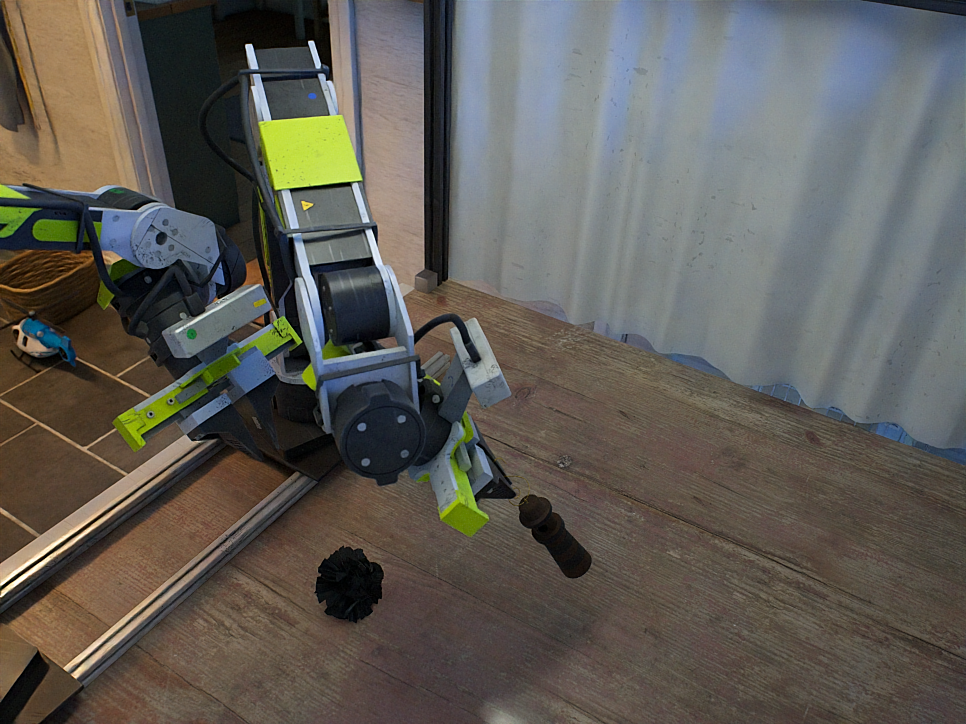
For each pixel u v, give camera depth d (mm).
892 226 966
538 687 766
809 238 1025
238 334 2766
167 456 1003
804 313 1096
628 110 1083
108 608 818
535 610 837
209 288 756
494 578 868
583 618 831
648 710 752
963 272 963
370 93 1909
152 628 801
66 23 2382
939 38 847
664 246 1153
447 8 1107
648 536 924
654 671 785
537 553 898
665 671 786
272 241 814
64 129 2654
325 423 580
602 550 905
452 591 852
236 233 3351
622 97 1070
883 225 965
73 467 2222
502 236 1280
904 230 967
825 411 1579
